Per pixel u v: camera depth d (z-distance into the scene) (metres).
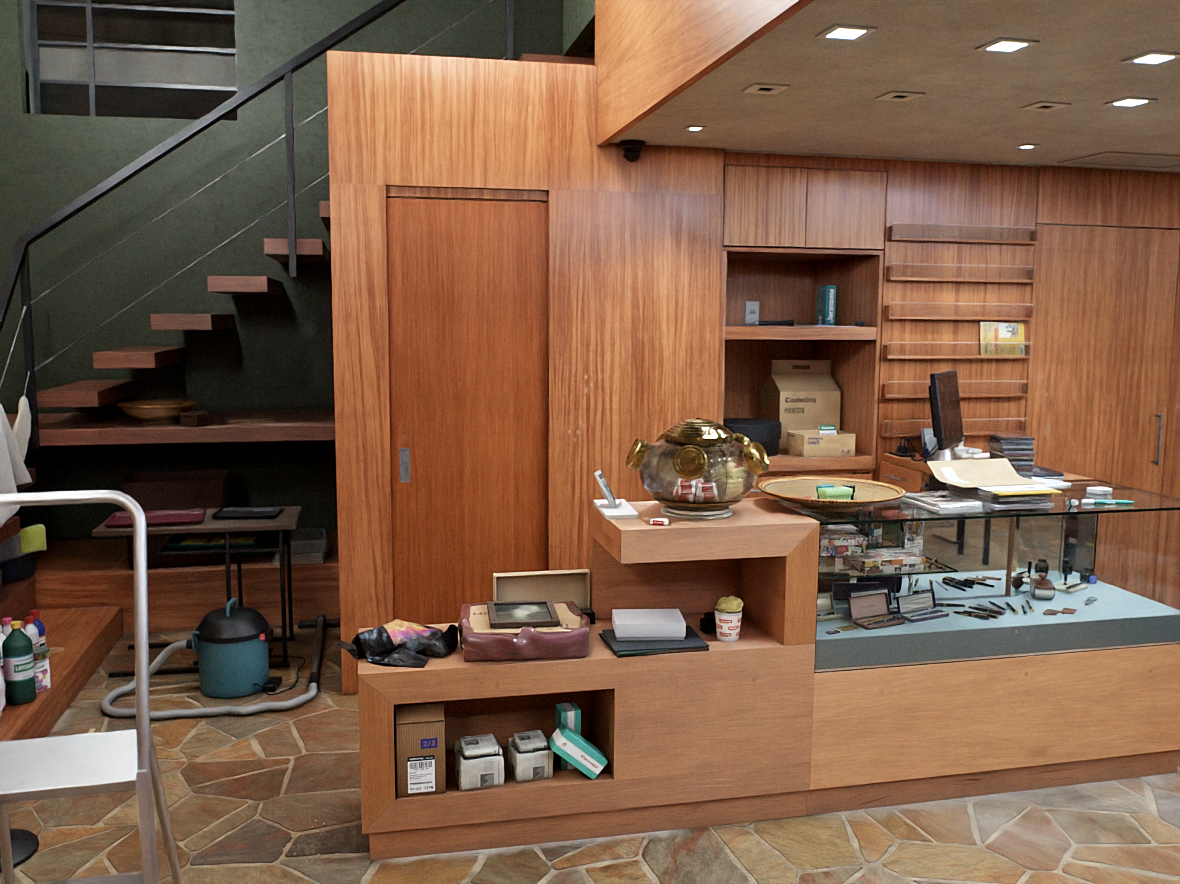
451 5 6.035
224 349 6.007
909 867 3.062
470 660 3.093
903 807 3.441
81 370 5.853
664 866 3.066
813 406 5.130
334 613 5.462
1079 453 5.121
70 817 3.320
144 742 1.940
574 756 3.173
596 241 4.413
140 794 1.901
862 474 4.877
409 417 4.379
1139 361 5.130
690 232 4.497
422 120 4.204
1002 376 4.973
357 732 4.038
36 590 5.124
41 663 4.024
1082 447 5.121
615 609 3.402
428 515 4.449
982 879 2.994
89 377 5.867
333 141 4.140
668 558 3.144
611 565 3.528
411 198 4.279
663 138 4.252
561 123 4.326
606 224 4.413
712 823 3.313
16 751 2.005
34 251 5.721
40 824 3.273
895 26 2.568
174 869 2.270
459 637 3.260
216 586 5.312
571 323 4.435
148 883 1.876
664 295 4.508
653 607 3.581
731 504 3.278
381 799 3.045
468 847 3.144
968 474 3.662
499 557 4.541
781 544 3.219
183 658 4.880
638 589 3.560
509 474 4.503
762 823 3.331
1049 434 5.070
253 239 5.964
